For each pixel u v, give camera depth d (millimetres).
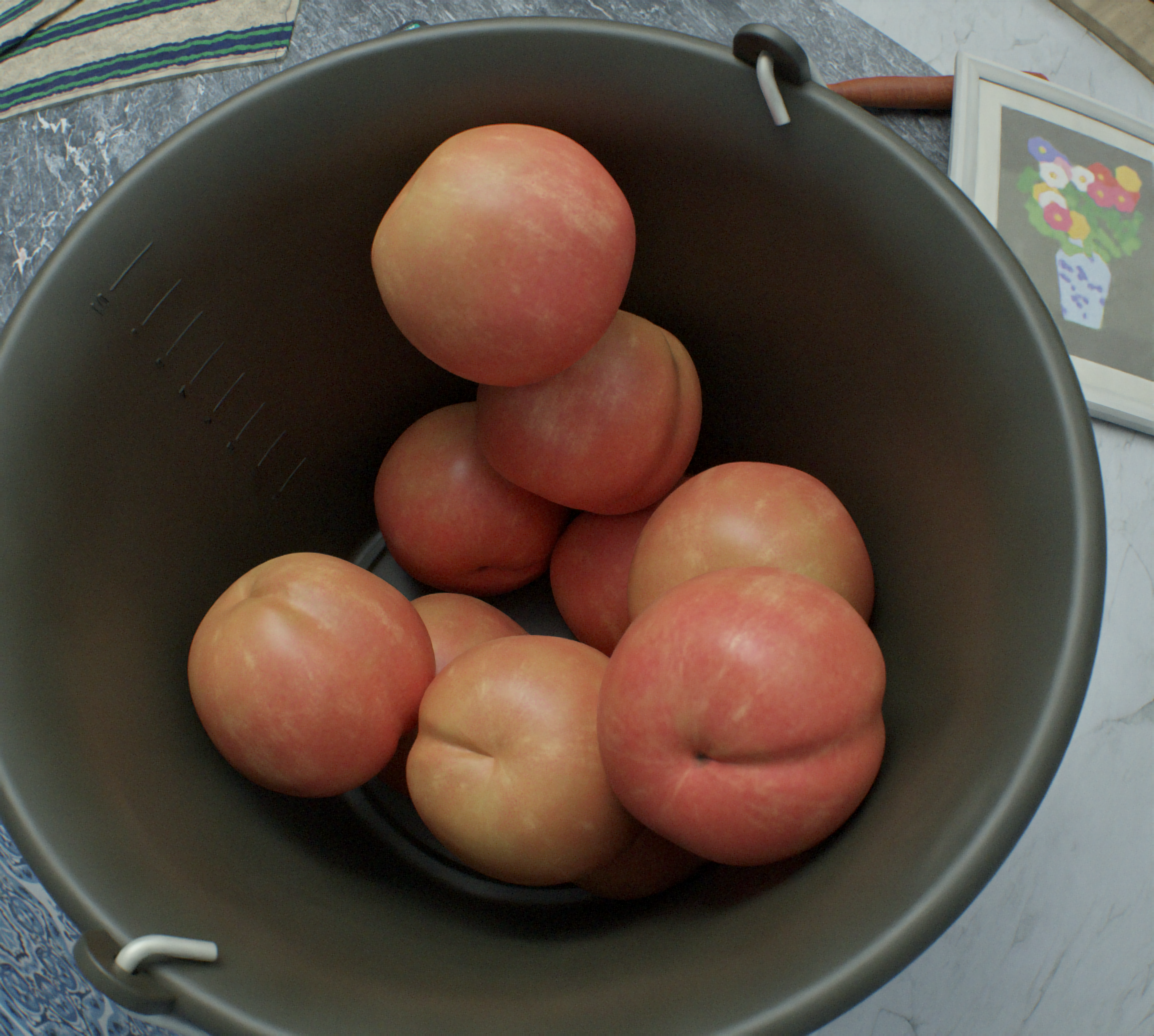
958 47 637
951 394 312
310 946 271
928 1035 428
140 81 646
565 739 325
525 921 417
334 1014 235
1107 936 436
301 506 463
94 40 670
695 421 402
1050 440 275
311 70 329
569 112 347
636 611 368
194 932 246
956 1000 433
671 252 392
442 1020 239
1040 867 453
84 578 319
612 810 330
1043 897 448
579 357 340
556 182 312
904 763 290
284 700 331
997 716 256
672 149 348
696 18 644
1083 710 479
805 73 314
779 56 308
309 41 652
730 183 349
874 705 286
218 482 403
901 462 353
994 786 242
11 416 295
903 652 344
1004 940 442
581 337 328
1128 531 511
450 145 321
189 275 342
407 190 339
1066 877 450
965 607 298
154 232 324
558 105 345
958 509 314
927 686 308
